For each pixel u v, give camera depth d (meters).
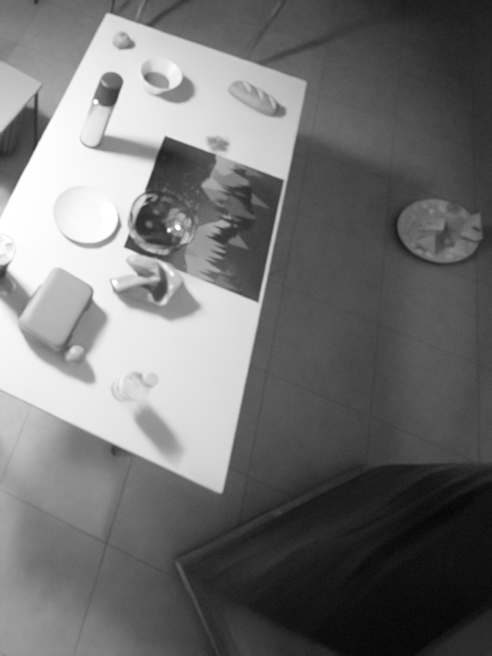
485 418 1.860
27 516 1.634
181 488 1.696
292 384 1.882
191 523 1.649
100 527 1.630
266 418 1.819
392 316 2.034
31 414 1.783
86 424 1.090
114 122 1.494
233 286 1.262
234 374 1.158
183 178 1.410
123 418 1.100
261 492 1.703
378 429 1.821
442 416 1.855
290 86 1.603
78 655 1.473
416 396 1.885
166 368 1.157
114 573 1.573
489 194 2.351
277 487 1.713
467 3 3.018
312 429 1.809
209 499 1.685
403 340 1.988
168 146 1.460
